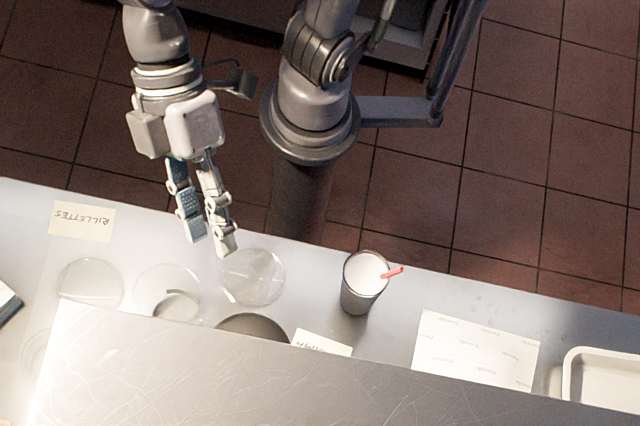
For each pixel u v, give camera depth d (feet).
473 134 6.988
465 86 7.096
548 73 7.307
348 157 6.692
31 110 6.248
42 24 6.447
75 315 1.470
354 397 1.536
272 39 6.830
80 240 3.049
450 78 3.220
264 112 3.324
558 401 1.617
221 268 3.132
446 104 7.011
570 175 7.079
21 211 3.032
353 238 6.517
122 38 6.556
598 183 7.116
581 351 3.204
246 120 6.592
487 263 6.701
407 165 6.783
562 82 7.313
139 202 6.235
